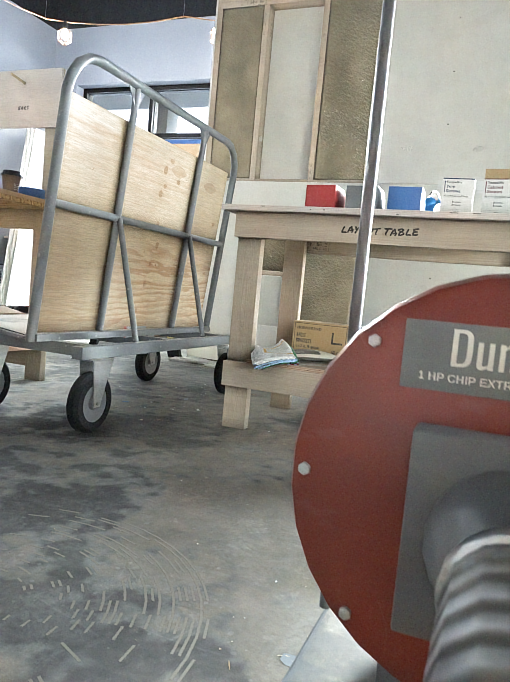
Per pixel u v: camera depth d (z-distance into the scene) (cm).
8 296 419.3
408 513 35.4
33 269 275.9
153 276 249.6
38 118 274.2
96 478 151.1
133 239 230.5
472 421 42.4
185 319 284.1
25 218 276.3
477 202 345.9
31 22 667.4
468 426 42.5
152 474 158.3
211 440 199.3
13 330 190.9
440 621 24.2
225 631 88.8
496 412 41.8
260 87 393.4
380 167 365.5
